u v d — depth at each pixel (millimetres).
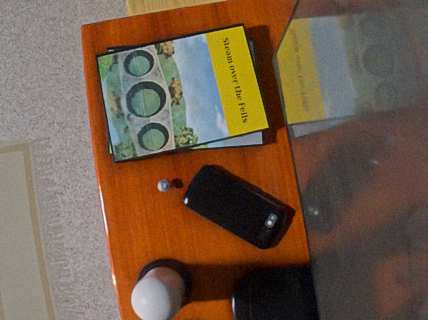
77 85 1166
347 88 286
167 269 496
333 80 313
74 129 1136
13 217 1069
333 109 323
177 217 546
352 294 321
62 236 1066
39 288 1023
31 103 1153
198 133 545
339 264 352
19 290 1020
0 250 1046
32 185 1093
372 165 259
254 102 555
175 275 482
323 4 306
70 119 1143
